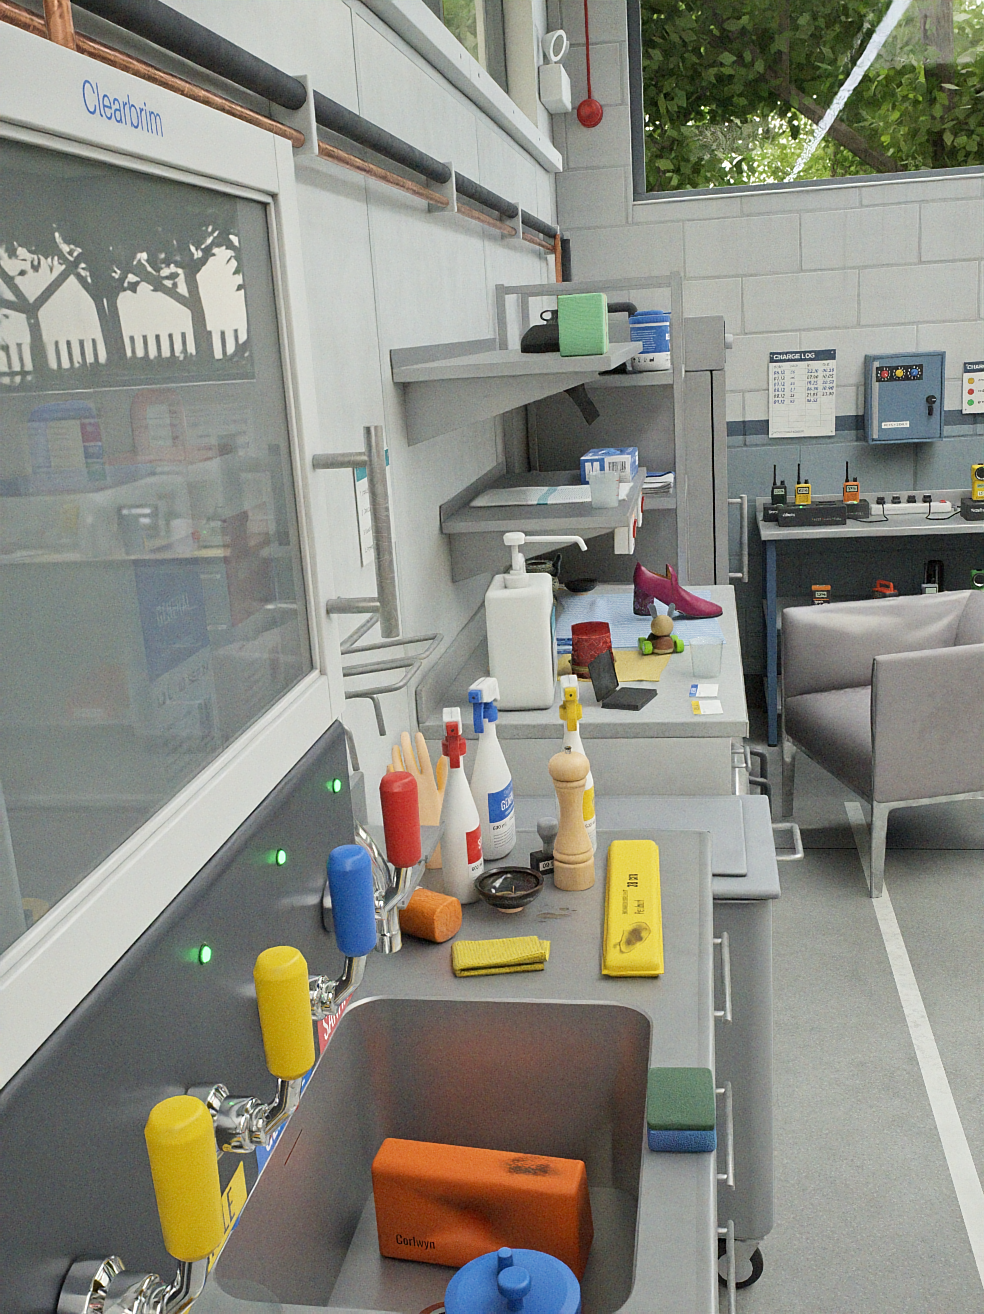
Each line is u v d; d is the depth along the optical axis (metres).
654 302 5.110
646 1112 1.267
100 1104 0.486
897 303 4.965
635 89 5.008
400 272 2.402
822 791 4.498
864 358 5.037
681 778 2.407
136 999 0.518
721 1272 2.223
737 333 5.092
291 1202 1.287
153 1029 0.533
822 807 4.354
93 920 0.484
